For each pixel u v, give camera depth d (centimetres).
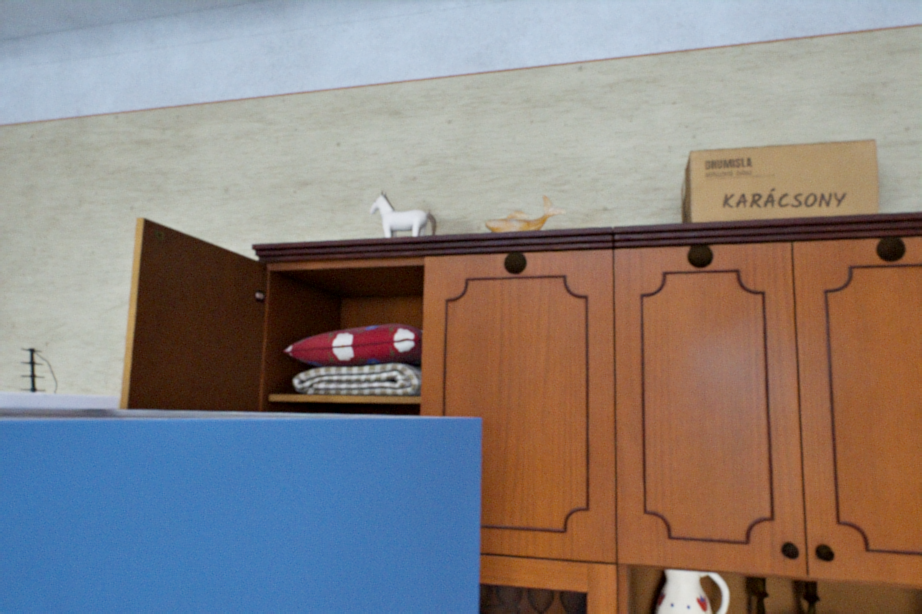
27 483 21.6
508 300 153.7
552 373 148.9
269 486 34.1
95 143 247.0
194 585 28.8
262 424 33.7
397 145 216.1
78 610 23.3
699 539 136.4
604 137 199.4
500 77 210.4
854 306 135.6
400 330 169.4
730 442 137.9
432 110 214.7
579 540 142.6
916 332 132.2
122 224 238.9
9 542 21.0
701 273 143.9
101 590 24.2
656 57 198.8
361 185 217.3
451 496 60.4
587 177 199.0
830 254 138.0
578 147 201.0
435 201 210.1
